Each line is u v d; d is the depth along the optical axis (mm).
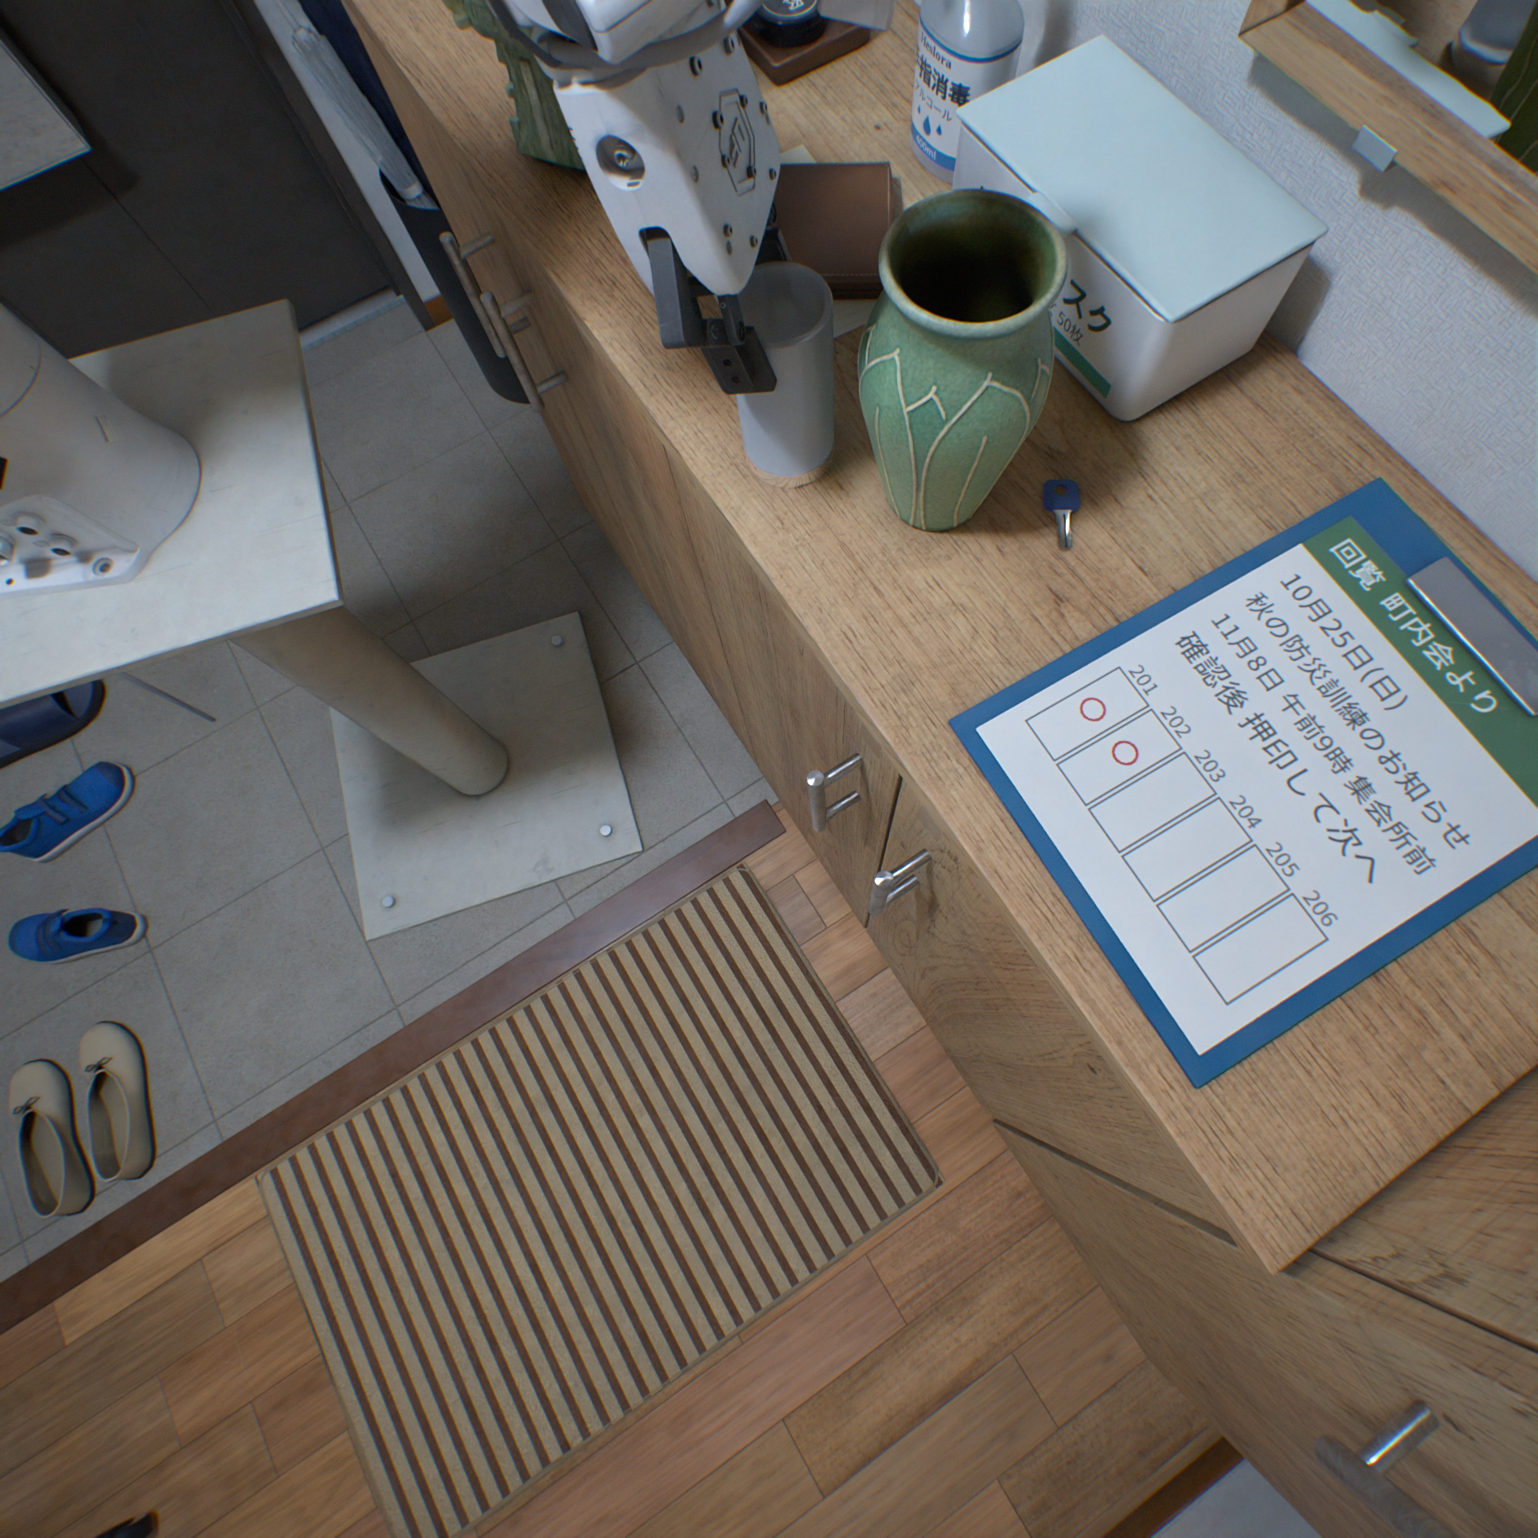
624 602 1597
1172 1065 445
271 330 799
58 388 629
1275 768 487
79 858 1481
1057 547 543
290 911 1437
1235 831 477
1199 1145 432
